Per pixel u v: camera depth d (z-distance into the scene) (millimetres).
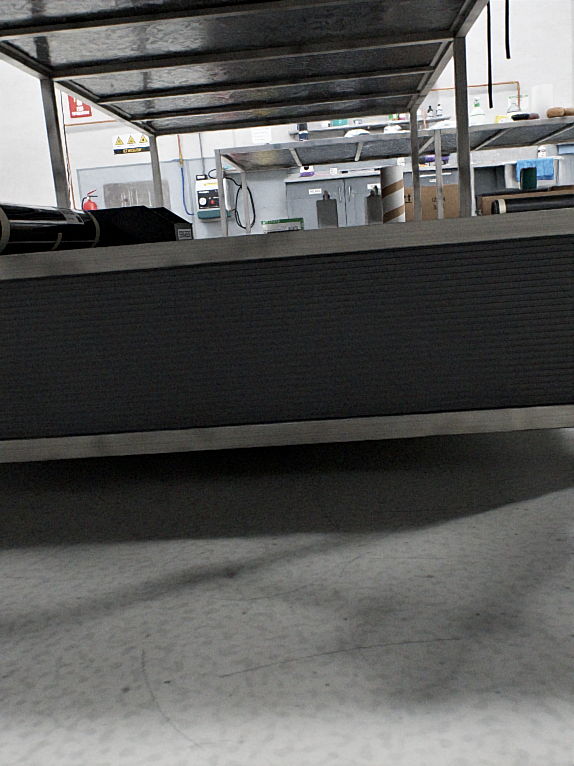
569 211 853
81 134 8034
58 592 697
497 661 530
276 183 8014
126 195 8130
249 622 613
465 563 688
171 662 564
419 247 878
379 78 2446
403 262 883
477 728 462
